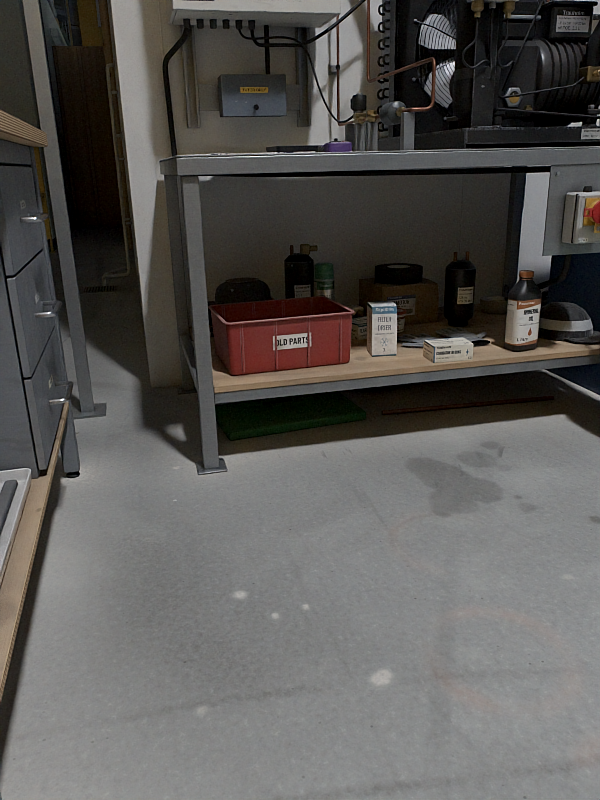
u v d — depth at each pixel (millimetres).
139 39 2127
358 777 888
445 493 1644
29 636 1175
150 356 2457
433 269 2623
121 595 1282
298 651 1121
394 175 2467
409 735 951
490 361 1908
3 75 6197
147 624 1198
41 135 1461
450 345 1876
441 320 2395
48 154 1974
